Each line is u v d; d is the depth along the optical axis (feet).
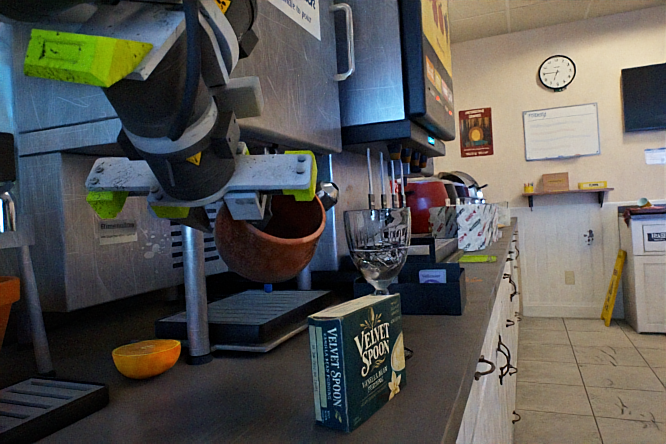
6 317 1.713
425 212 7.686
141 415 1.390
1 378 1.810
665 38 12.891
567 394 8.487
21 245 1.578
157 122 0.874
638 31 13.117
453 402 1.352
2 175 1.370
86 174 2.135
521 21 13.448
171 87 0.837
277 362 1.807
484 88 14.617
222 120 0.994
